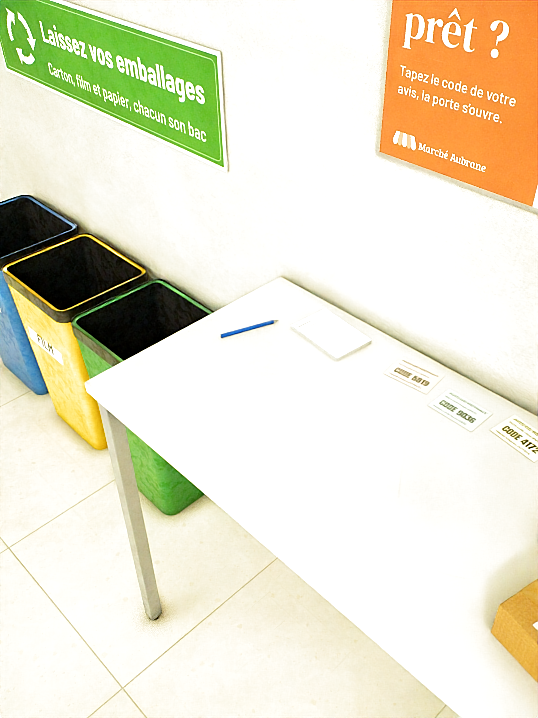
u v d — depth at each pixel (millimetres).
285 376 1462
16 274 2296
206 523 2239
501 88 1137
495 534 1153
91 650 1922
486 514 1184
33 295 2130
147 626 1972
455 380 1445
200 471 1265
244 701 1811
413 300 1494
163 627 1969
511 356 1372
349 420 1359
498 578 1090
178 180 1935
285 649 1915
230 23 1521
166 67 1739
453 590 1075
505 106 1145
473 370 1460
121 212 2252
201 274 2068
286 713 1787
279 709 1794
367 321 1630
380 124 1343
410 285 1481
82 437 2527
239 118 1637
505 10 1078
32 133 2459
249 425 1353
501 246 1276
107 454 2473
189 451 1303
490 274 1321
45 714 1795
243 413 1378
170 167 1935
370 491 1224
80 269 2458
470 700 950
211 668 1878
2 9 2203
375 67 1301
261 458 1287
